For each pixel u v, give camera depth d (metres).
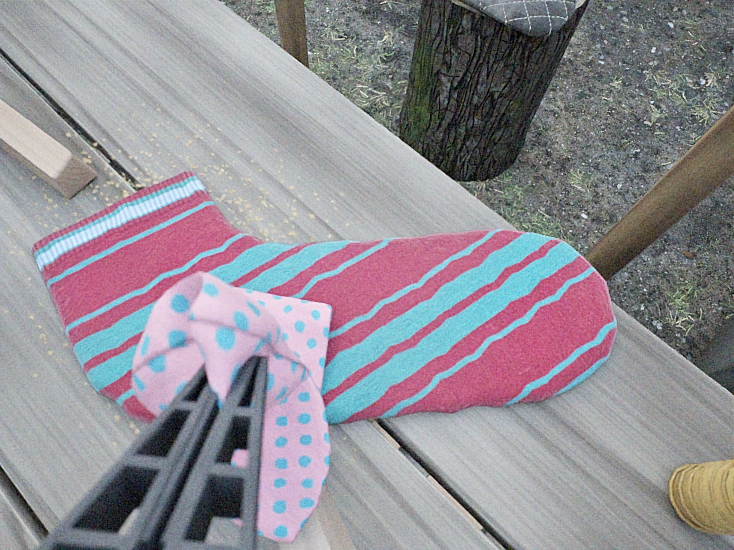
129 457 0.079
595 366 0.226
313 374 0.213
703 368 1.079
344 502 0.204
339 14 1.571
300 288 0.231
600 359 0.226
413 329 0.227
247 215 0.257
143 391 0.111
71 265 0.233
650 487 0.210
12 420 0.213
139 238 0.241
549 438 0.216
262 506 0.176
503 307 0.232
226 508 0.081
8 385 0.219
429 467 0.213
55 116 0.279
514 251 0.245
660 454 0.215
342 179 0.267
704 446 0.217
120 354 0.218
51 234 0.239
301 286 0.231
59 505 0.201
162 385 0.108
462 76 1.041
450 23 0.958
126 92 0.287
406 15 1.577
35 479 0.204
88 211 0.255
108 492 0.074
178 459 0.079
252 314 0.105
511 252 0.244
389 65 1.490
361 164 0.271
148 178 0.264
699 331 1.179
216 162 0.269
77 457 0.208
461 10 0.928
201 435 0.087
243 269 0.236
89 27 0.307
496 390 0.216
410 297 0.233
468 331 0.227
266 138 0.277
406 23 1.563
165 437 0.088
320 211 0.259
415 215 0.259
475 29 0.939
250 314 0.104
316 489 0.184
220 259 0.238
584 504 0.206
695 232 1.288
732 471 0.177
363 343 0.221
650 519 0.205
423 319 0.229
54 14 0.310
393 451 0.213
